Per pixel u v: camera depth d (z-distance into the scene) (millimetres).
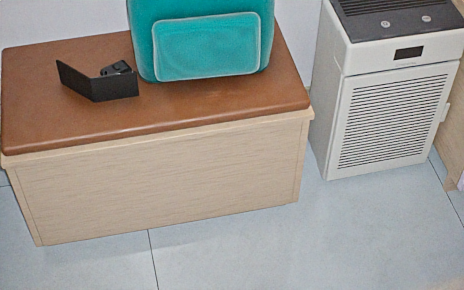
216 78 1508
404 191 1845
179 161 1530
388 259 1700
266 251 1714
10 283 1635
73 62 1537
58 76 1506
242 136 1515
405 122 1727
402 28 1514
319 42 1688
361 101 1626
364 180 1869
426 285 1649
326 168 1817
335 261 1696
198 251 1711
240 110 1446
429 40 1527
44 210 1551
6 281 1639
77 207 1570
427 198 1829
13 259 1682
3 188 1831
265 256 1704
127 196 1581
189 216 1696
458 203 1818
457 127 1715
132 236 1737
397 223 1774
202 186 1617
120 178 1527
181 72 1431
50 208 1551
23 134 1390
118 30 1679
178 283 1648
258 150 1565
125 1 1620
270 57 1557
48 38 1647
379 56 1529
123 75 1415
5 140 1378
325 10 1601
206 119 1434
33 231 1601
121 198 1581
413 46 1530
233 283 1651
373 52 1515
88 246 1714
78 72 1412
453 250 1717
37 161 1392
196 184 1606
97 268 1672
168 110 1442
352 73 1550
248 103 1459
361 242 1734
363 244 1730
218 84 1496
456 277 1664
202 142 1500
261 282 1654
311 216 1787
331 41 1594
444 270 1678
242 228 1760
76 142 1393
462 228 1763
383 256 1706
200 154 1528
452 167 1775
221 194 1658
